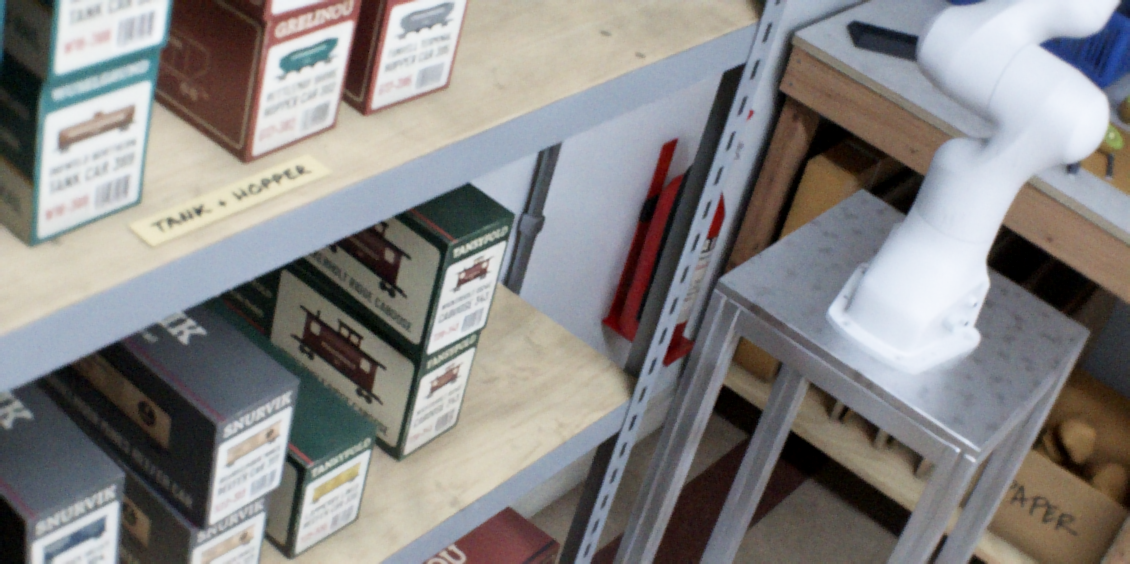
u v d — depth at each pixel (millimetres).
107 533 1055
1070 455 2926
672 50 1273
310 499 1280
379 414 1436
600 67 1217
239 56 957
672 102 2428
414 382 1392
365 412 1447
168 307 910
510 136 1129
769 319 1915
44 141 830
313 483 1270
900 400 1834
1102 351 3307
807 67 2626
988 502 2213
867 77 2557
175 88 1006
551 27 1253
